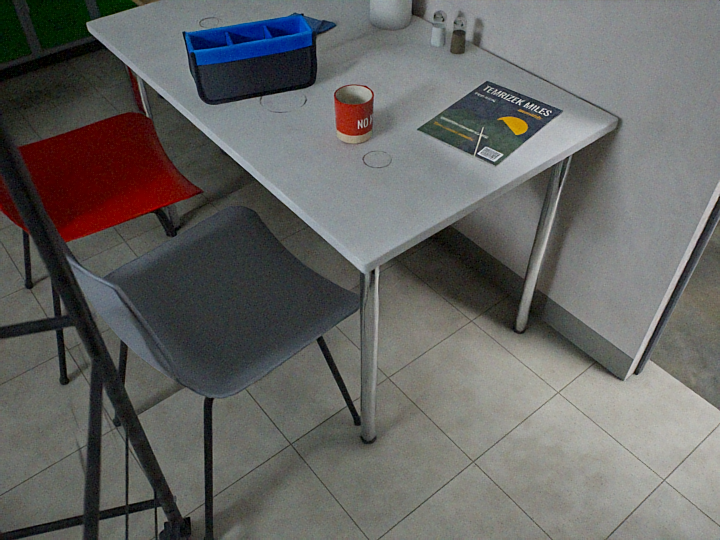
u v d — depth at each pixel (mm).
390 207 1242
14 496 1615
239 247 1563
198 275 1507
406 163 1339
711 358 1896
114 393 1085
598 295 1767
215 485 1632
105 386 1070
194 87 1552
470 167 1328
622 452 1689
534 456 1683
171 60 1644
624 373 1824
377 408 1785
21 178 778
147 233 2284
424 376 1858
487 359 1898
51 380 1855
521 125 1424
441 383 1841
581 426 1743
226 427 1746
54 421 1762
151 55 1663
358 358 1903
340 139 1392
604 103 1479
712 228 1477
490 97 1505
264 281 1495
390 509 1587
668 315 1683
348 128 1359
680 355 1904
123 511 1364
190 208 2376
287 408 1787
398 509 1587
